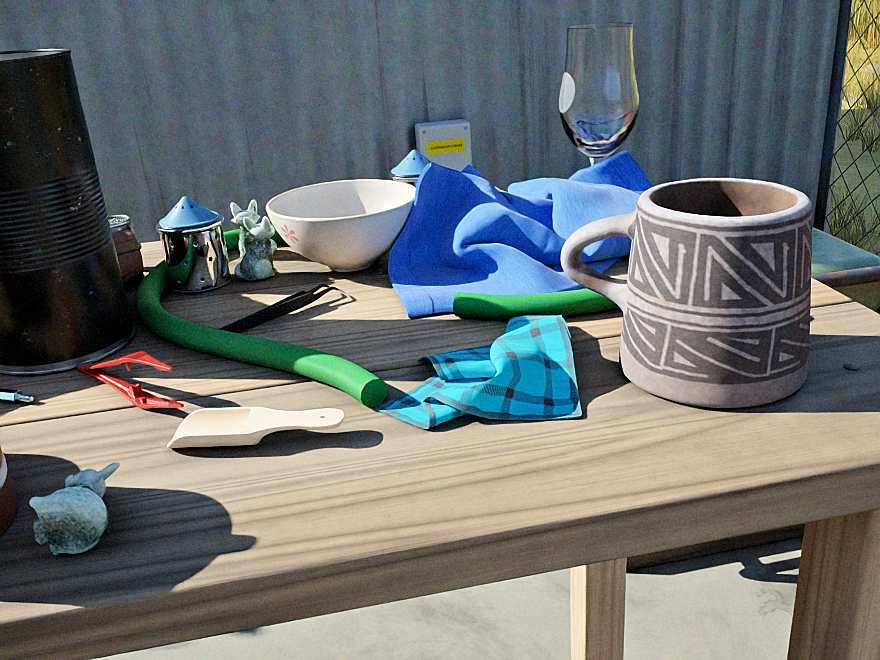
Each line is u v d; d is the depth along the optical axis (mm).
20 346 551
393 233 679
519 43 1910
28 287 536
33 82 503
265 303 659
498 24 1878
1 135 500
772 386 456
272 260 710
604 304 590
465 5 1849
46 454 464
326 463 437
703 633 1344
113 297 580
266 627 1419
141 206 1868
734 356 447
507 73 1935
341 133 1897
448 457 435
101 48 1738
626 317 493
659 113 2048
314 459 441
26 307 541
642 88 2008
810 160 2166
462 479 415
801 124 2137
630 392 487
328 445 454
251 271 701
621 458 424
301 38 1812
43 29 1712
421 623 1404
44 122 513
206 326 577
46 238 531
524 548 382
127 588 356
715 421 451
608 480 407
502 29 1889
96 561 374
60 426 493
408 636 1379
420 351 558
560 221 701
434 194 709
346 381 494
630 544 394
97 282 564
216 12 1751
